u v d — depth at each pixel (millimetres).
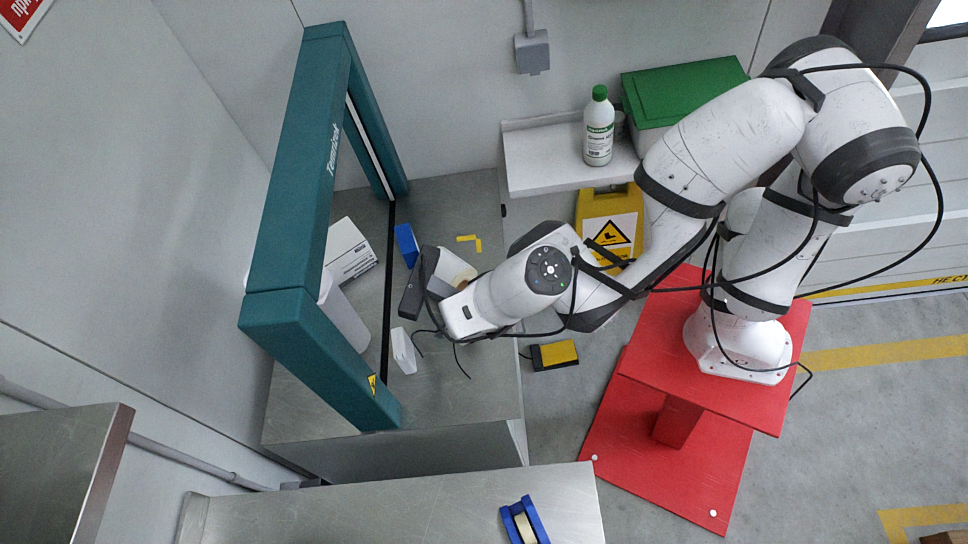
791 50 632
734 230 908
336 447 1190
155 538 895
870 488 1631
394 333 1136
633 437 1802
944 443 1668
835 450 1702
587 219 1645
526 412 1914
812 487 1655
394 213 1456
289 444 1151
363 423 1078
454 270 1191
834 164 575
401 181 1431
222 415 1119
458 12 1122
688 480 1705
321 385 901
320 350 790
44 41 804
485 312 778
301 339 757
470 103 1321
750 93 578
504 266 731
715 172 607
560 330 802
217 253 1176
